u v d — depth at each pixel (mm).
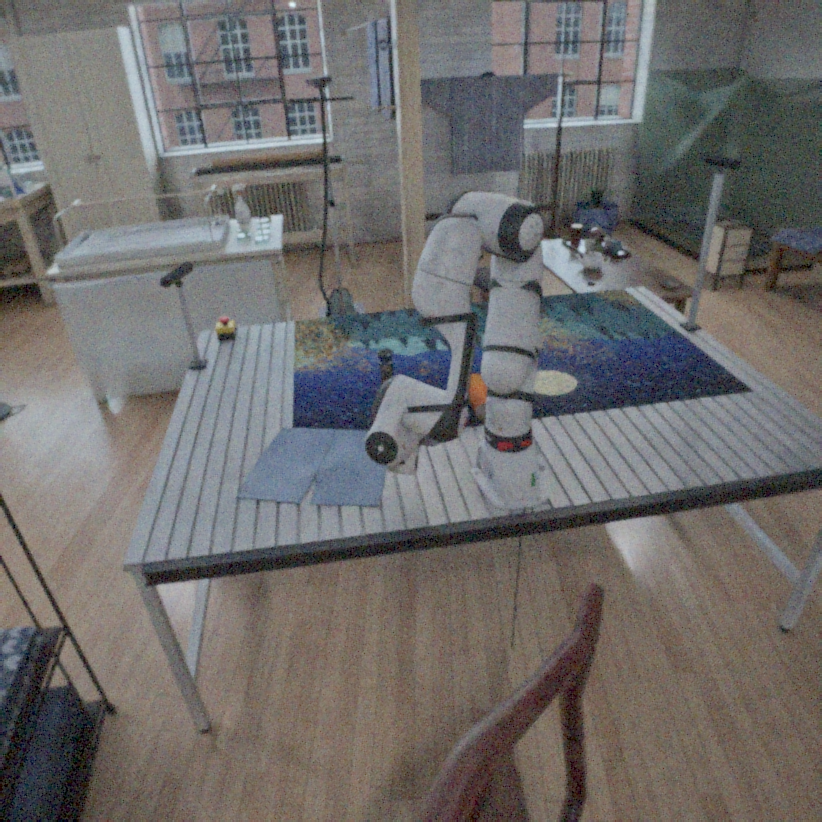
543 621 2004
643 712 1706
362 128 5313
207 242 3135
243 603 2131
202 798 1556
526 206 1103
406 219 2651
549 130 5575
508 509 1460
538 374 1998
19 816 1325
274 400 1937
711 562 2180
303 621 2053
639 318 2345
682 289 3271
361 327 2391
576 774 859
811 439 1614
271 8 4900
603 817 1470
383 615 2060
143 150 4735
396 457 1178
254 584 2205
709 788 1509
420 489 1524
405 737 1685
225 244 3248
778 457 1563
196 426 1826
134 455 2952
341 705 1779
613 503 1444
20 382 3695
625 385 1910
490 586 2147
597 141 5695
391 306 4433
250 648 1966
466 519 1419
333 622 2044
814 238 3929
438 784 578
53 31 4550
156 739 1703
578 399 1851
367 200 5640
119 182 4831
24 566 2323
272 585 2198
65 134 4585
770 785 1500
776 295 4309
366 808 1522
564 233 5841
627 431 1694
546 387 1923
